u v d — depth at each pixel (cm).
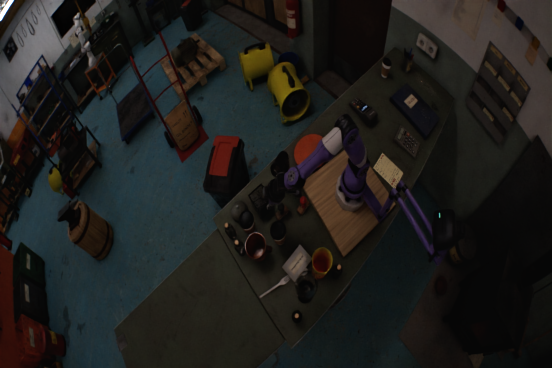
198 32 388.0
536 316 62.6
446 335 127.2
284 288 88.3
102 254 203.7
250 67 256.5
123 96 345.7
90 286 195.3
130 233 219.5
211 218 214.1
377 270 169.3
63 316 177.6
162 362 79.2
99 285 195.2
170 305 91.3
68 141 219.6
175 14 467.8
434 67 124.7
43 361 126.1
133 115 283.3
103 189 255.9
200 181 234.5
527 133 64.7
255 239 94.0
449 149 143.5
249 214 93.2
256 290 89.5
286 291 87.6
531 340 64.8
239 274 94.4
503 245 106.5
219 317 87.1
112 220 231.0
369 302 159.5
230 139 185.8
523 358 68.4
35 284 178.6
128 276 197.3
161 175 247.0
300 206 101.0
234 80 298.0
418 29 121.1
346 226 93.5
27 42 209.3
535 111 53.1
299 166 67.2
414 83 126.9
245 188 111.1
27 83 243.9
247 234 100.9
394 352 136.2
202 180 234.6
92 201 250.7
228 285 92.9
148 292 188.1
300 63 279.8
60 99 320.3
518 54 53.7
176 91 308.8
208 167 177.5
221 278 94.6
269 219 102.4
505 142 86.7
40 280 189.8
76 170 267.7
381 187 98.2
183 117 231.8
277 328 82.6
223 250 100.1
